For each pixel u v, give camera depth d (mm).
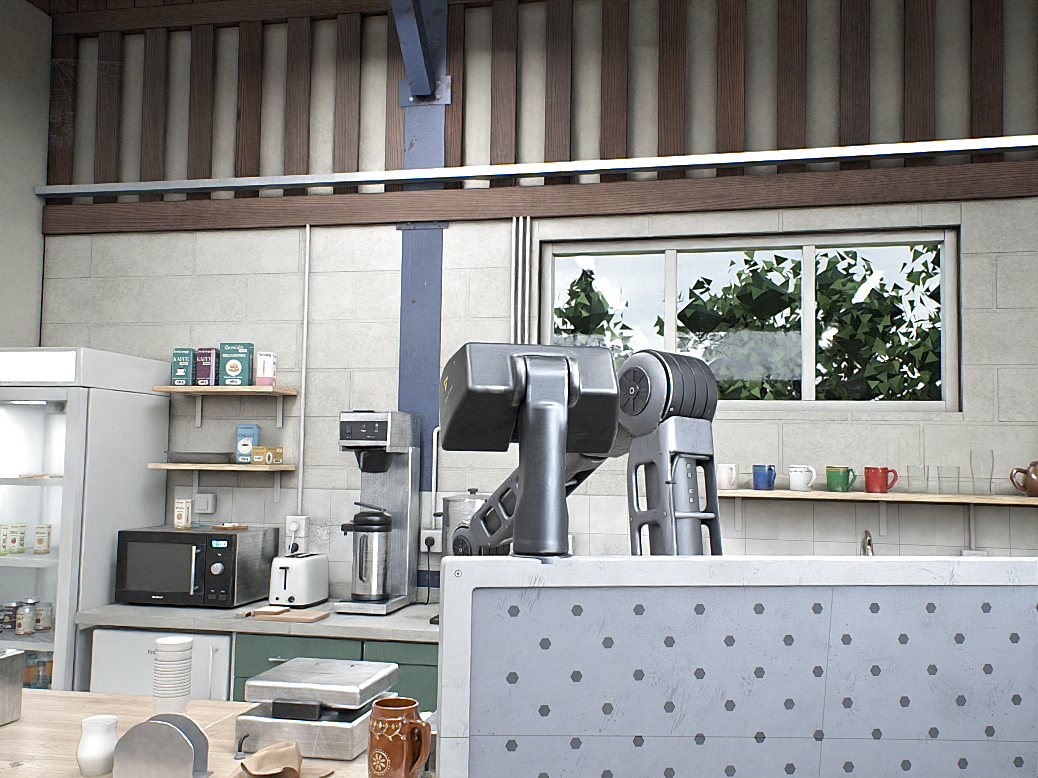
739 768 770
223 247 4283
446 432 806
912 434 3625
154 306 4336
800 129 3793
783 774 776
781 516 3697
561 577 750
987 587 818
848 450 3669
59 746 1973
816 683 786
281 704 1925
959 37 3735
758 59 3891
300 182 4147
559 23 4029
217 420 4233
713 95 3919
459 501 3631
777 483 3716
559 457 761
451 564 735
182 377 4121
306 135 4239
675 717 763
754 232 3803
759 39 3895
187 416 4268
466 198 4033
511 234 4008
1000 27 3665
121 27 4465
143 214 4349
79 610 3698
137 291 4359
